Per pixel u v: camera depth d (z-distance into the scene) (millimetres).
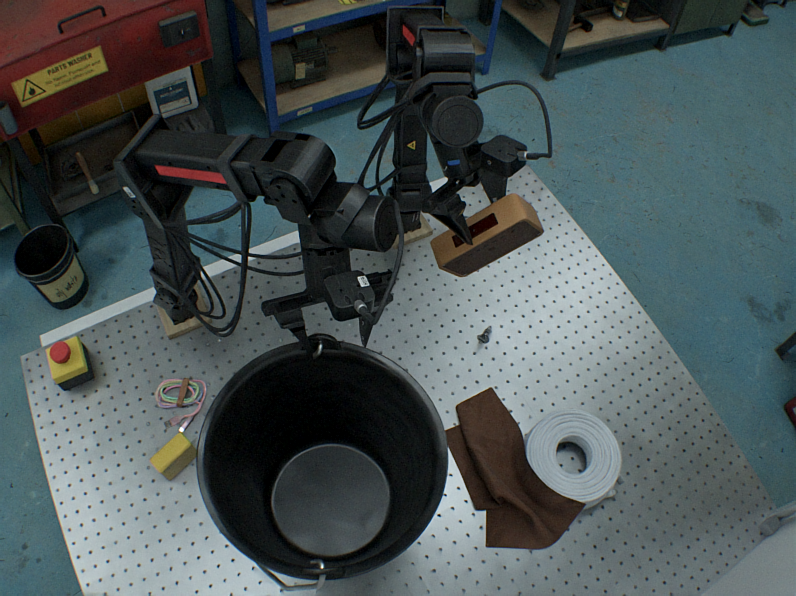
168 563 869
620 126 2713
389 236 667
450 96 664
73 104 1675
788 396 2009
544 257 1212
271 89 2282
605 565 899
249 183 645
